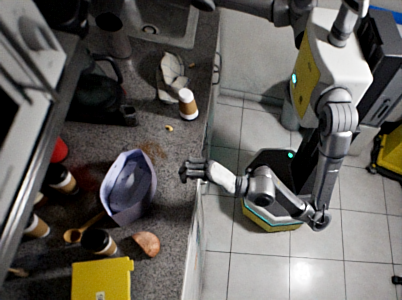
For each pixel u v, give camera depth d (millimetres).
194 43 1131
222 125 2093
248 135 2119
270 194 802
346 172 2224
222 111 2136
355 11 691
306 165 1521
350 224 2070
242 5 984
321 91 848
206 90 1067
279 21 1000
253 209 1704
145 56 1052
